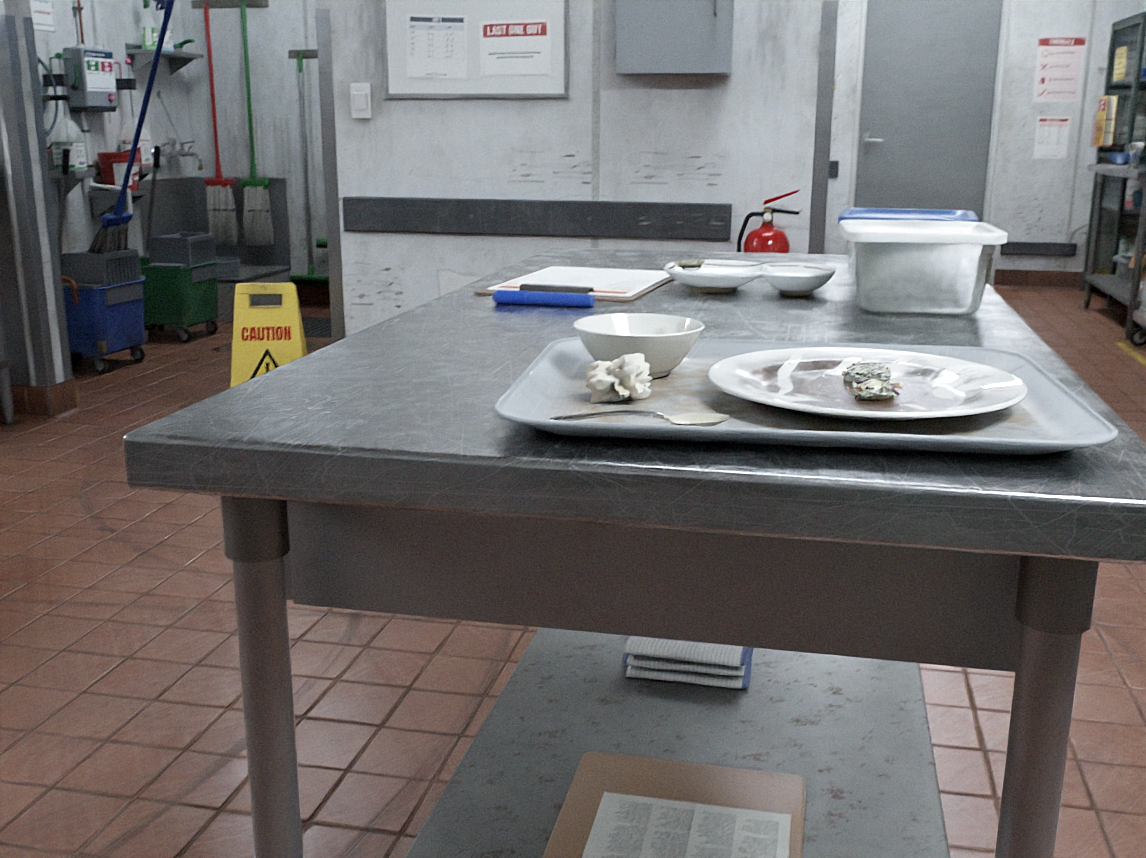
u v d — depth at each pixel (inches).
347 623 106.17
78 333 209.15
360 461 32.97
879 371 39.56
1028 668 32.68
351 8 153.02
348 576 40.54
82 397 192.82
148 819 76.17
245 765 82.60
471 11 149.38
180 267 234.90
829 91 143.12
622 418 36.00
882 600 36.69
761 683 73.56
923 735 67.37
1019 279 327.01
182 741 85.75
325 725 88.20
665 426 32.54
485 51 150.24
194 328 257.56
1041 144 317.36
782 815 56.83
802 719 69.12
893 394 37.47
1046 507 29.25
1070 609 31.54
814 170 145.85
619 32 142.59
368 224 159.18
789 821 56.34
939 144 326.84
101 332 208.59
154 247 237.64
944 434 34.30
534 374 39.86
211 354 228.88
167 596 112.18
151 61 265.08
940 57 321.11
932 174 329.23
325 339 245.22
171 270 235.90
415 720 89.01
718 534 37.29
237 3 271.90
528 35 148.58
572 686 73.05
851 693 72.31
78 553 123.05
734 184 148.40
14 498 141.01
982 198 328.05
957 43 319.32
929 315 56.52
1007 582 35.71
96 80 238.48
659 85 147.25
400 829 75.27
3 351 172.72
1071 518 29.19
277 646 37.90
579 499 31.86
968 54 319.44
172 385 201.68
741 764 64.23
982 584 35.89
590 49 147.92
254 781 39.09
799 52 142.76
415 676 96.02
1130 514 28.86
